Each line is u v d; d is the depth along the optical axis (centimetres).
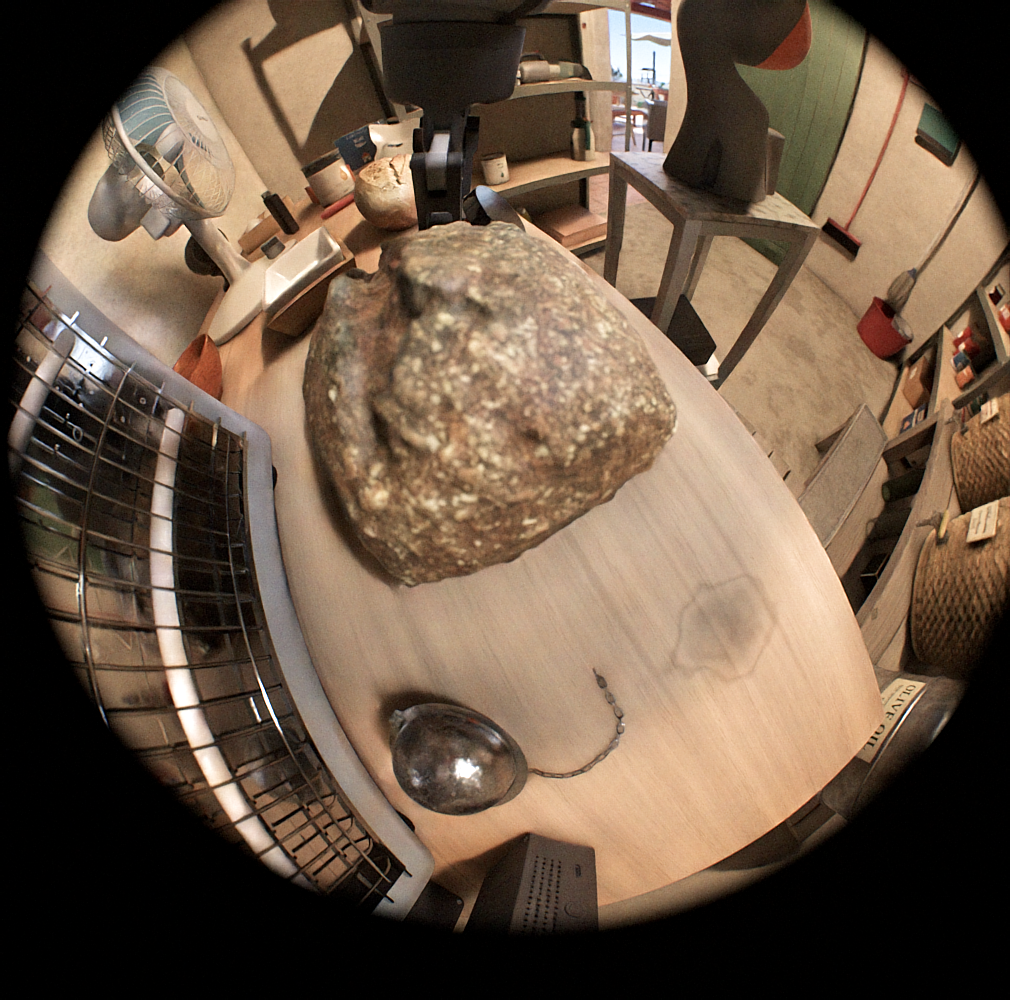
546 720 8.5
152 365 6.6
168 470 6.3
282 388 19.3
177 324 26.9
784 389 102.6
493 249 8.6
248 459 12.3
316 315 21.6
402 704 9.2
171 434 7.0
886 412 76.4
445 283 7.1
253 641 6.8
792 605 8.7
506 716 8.8
